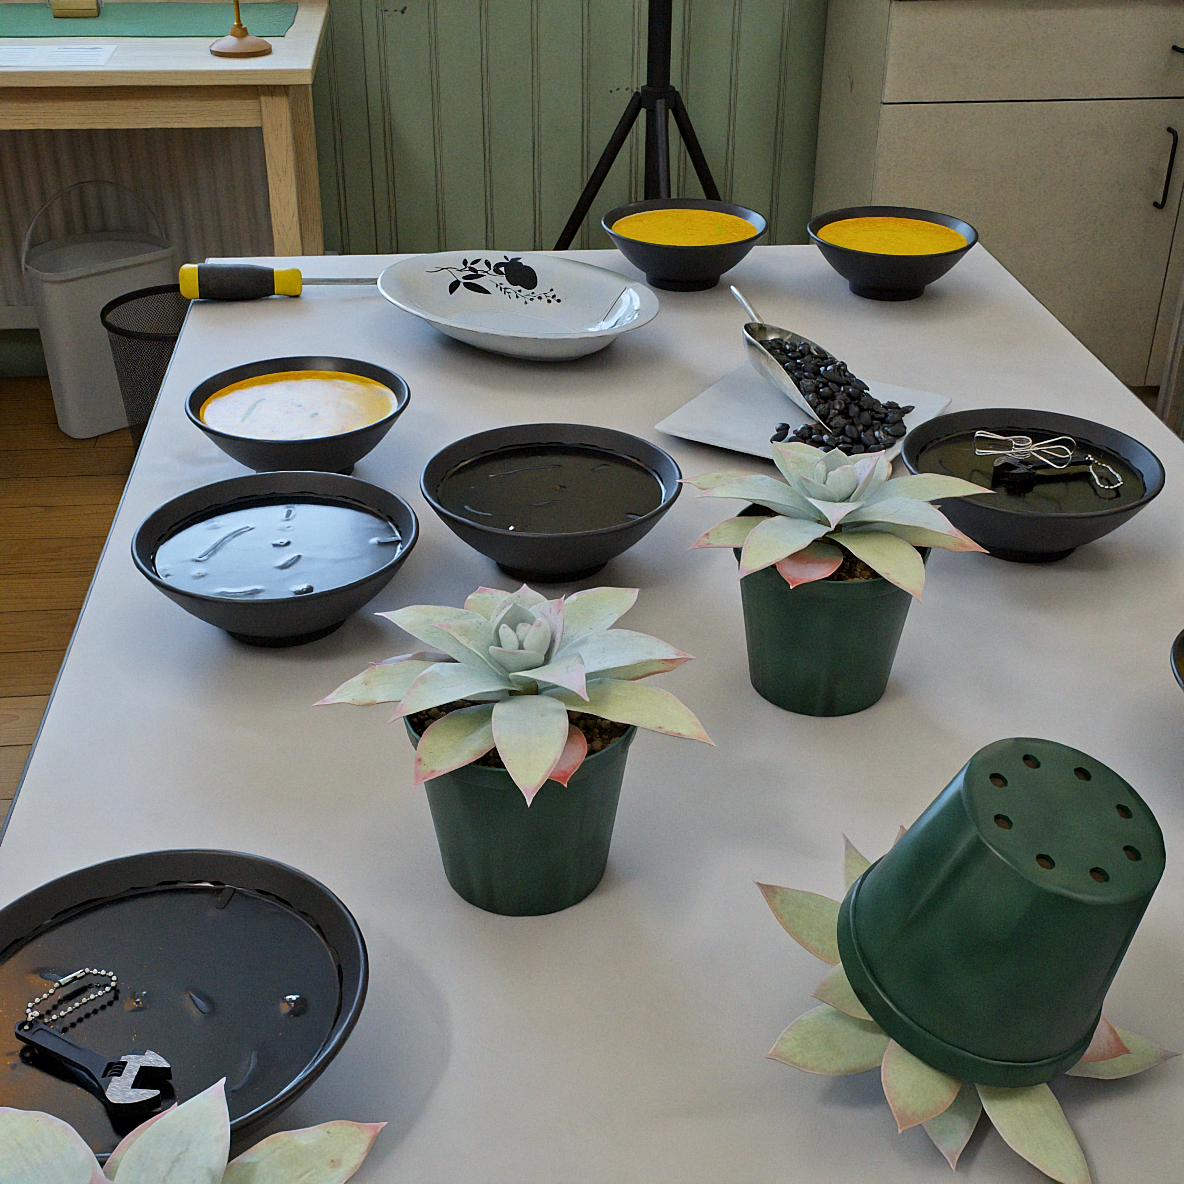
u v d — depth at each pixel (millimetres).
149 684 859
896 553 774
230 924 628
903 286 1385
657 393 1221
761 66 3039
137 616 922
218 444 1035
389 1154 586
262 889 643
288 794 775
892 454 1094
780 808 769
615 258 1508
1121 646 902
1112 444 1026
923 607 938
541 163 3087
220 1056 568
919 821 580
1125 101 2697
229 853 649
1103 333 2904
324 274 1460
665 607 936
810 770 796
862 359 1286
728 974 669
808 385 1140
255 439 1006
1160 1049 622
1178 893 717
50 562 2514
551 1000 655
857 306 1396
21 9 2651
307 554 896
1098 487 980
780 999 657
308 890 634
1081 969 543
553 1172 580
